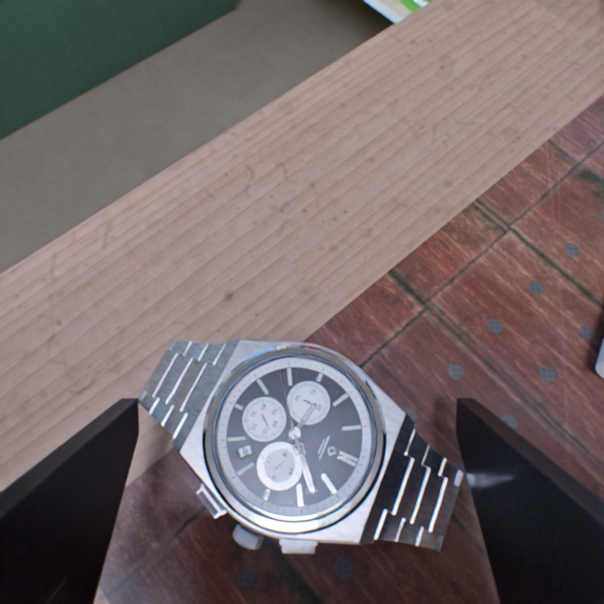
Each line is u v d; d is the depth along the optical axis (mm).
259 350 99
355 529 86
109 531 94
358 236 163
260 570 123
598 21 206
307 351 97
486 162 176
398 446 92
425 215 167
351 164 175
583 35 203
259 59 1450
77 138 1327
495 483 90
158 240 162
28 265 158
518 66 195
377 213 167
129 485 131
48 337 149
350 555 124
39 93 1295
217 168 174
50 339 148
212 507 89
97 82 1392
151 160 1298
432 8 209
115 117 1357
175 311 152
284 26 1508
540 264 158
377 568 123
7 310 152
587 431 137
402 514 93
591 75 194
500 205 167
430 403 140
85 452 83
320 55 1458
